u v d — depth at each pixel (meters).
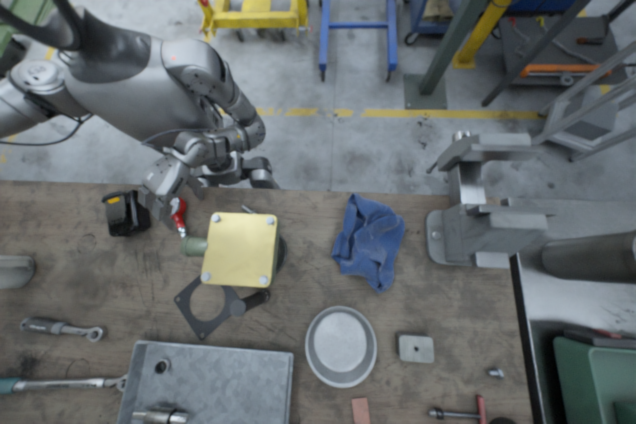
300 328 0.457
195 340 0.461
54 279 0.507
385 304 0.460
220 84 0.401
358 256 0.432
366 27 1.594
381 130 1.572
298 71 1.733
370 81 1.678
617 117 1.508
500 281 0.460
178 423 0.405
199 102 0.461
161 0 2.001
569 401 0.384
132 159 1.613
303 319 0.461
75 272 0.509
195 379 0.441
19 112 0.356
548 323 0.438
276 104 1.669
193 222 0.525
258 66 1.765
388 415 0.414
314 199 0.524
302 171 1.525
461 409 0.410
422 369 0.429
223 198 0.536
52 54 1.905
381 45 1.756
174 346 0.458
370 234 0.468
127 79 0.356
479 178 0.440
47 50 1.919
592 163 1.438
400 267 0.477
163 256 0.508
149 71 0.358
